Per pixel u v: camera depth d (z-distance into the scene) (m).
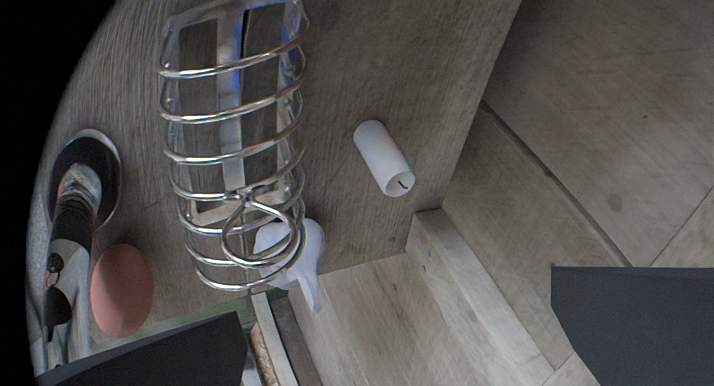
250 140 0.230
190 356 0.064
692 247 0.162
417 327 0.659
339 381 1.236
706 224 0.154
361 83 0.248
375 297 0.777
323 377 1.450
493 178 0.426
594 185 0.332
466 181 0.464
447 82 0.286
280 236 0.275
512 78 0.370
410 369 0.728
